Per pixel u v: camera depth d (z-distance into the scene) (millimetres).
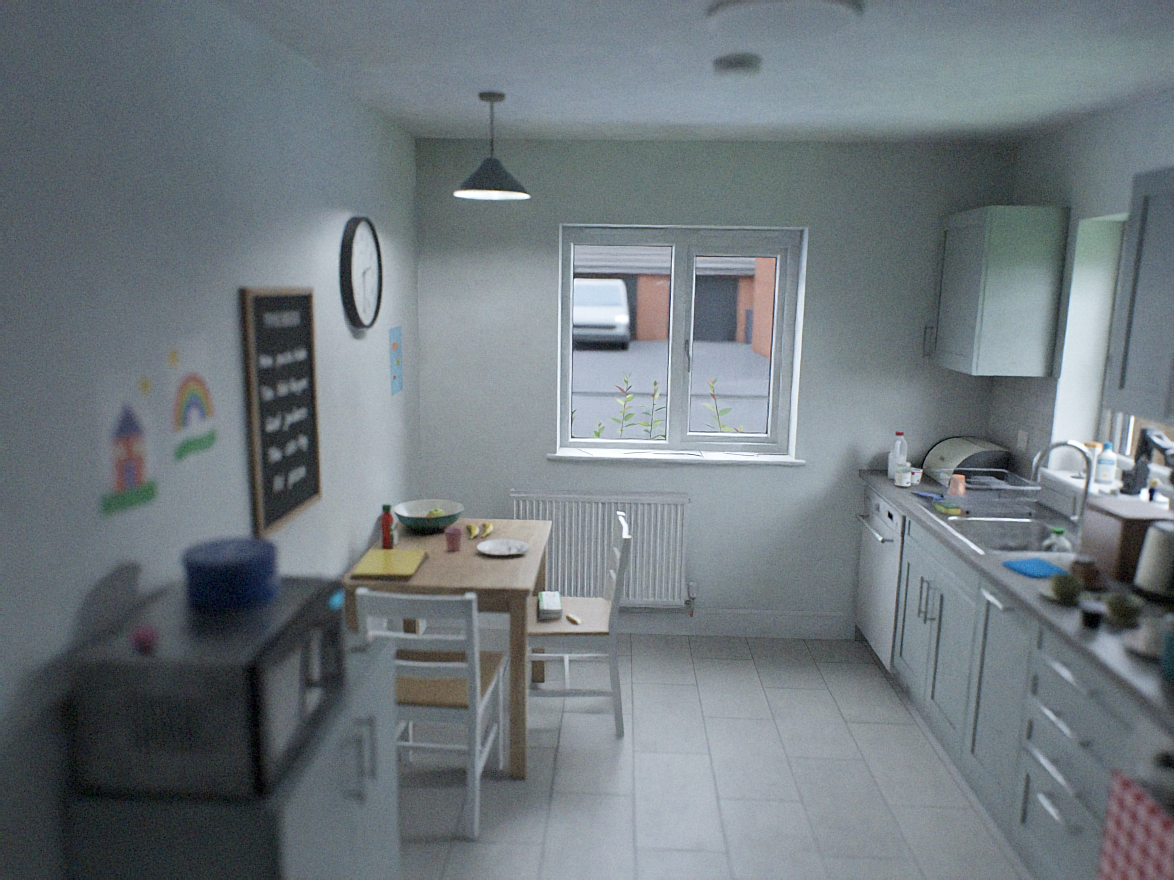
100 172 1691
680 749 3452
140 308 1843
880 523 4109
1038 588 2672
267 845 1595
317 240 2896
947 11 2156
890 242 4193
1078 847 2343
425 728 3582
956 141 4035
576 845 2851
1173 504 2920
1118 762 2167
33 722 1534
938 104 3238
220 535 2239
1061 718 2447
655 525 4420
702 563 4525
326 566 3063
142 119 1833
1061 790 2423
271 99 2495
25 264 1485
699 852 2826
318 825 1787
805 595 4533
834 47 2495
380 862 2278
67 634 1623
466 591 3074
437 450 4473
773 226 4202
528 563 3336
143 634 1572
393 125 3804
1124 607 2385
